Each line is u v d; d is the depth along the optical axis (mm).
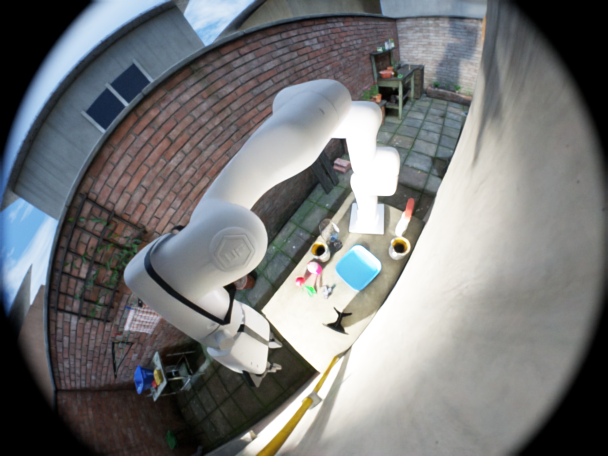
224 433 889
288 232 2012
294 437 131
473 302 69
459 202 207
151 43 666
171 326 1284
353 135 286
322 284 703
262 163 193
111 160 486
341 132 290
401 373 97
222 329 135
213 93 775
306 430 133
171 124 689
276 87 1069
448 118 1874
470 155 200
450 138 1679
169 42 829
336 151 2164
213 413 1076
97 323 560
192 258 99
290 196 1913
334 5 1390
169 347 1327
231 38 566
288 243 1933
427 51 1571
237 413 1041
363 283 633
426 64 1854
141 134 574
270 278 1794
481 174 131
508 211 61
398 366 112
